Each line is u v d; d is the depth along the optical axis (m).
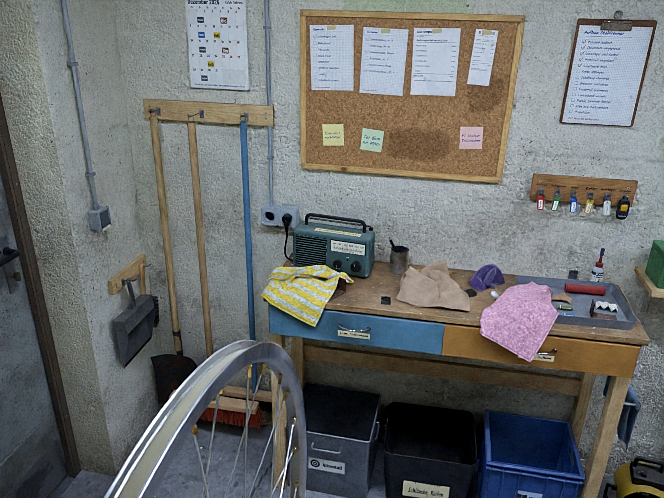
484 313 1.829
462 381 2.374
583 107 1.855
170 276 2.343
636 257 2.028
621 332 1.776
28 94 1.751
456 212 2.087
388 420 2.367
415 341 1.899
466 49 1.848
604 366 1.803
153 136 2.107
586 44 1.781
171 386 2.614
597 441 1.963
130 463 0.314
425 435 2.457
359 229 2.081
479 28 1.816
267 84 2.011
